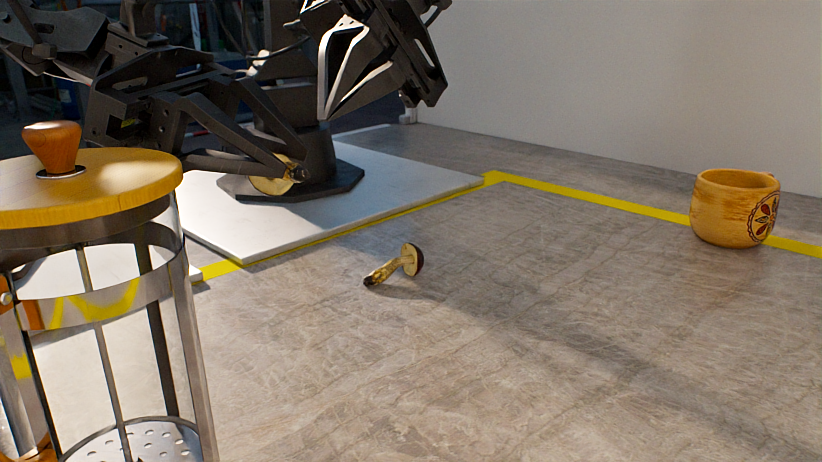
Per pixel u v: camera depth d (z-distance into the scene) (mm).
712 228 701
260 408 452
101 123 384
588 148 1101
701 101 943
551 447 409
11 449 415
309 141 877
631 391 464
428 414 443
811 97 840
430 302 599
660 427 426
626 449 406
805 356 503
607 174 988
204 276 660
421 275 654
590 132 1090
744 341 526
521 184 944
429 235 759
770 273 646
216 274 664
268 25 843
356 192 888
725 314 569
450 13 1238
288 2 840
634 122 1027
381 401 457
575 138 1114
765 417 434
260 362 507
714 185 689
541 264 676
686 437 416
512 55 1161
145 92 404
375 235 761
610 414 440
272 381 482
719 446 408
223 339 541
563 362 501
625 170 1007
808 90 840
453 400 457
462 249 717
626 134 1043
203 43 8263
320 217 794
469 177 949
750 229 684
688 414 438
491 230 771
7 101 6375
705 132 951
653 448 407
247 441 419
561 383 474
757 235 689
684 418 434
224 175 946
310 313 582
